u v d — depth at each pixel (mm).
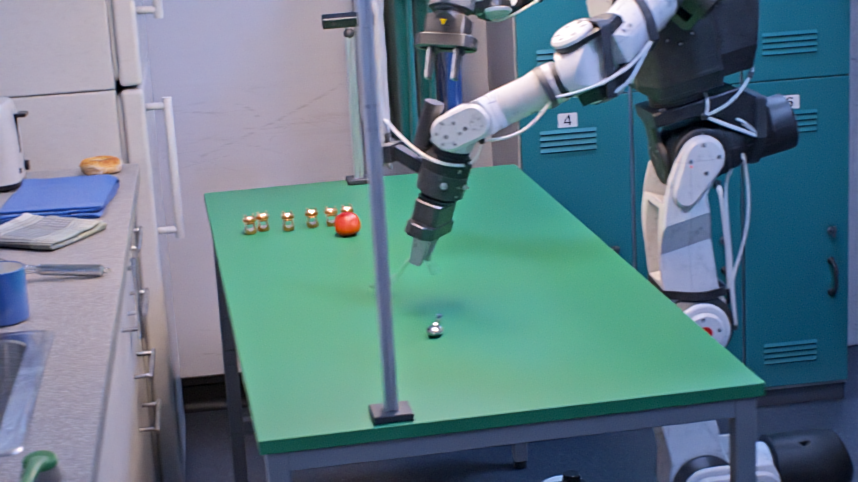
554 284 3121
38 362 2462
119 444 3061
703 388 2536
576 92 2837
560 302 3008
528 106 2870
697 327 2824
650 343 2757
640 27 2859
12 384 2594
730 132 3267
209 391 4890
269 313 3045
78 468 2059
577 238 3435
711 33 3149
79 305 2755
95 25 3814
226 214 3819
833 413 4577
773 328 4578
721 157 3238
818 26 4387
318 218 3731
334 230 3617
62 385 2367
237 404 4148
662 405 2526
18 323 2675
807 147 4464
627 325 2857
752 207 4485
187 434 4704
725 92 3235
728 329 3324
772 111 3282
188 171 4727
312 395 2606
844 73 4428
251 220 3611
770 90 4412
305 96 4720
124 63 3843
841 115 4455
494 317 2944
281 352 2822
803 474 3447
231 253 3477
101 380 2378
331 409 2540
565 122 4358
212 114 4697
